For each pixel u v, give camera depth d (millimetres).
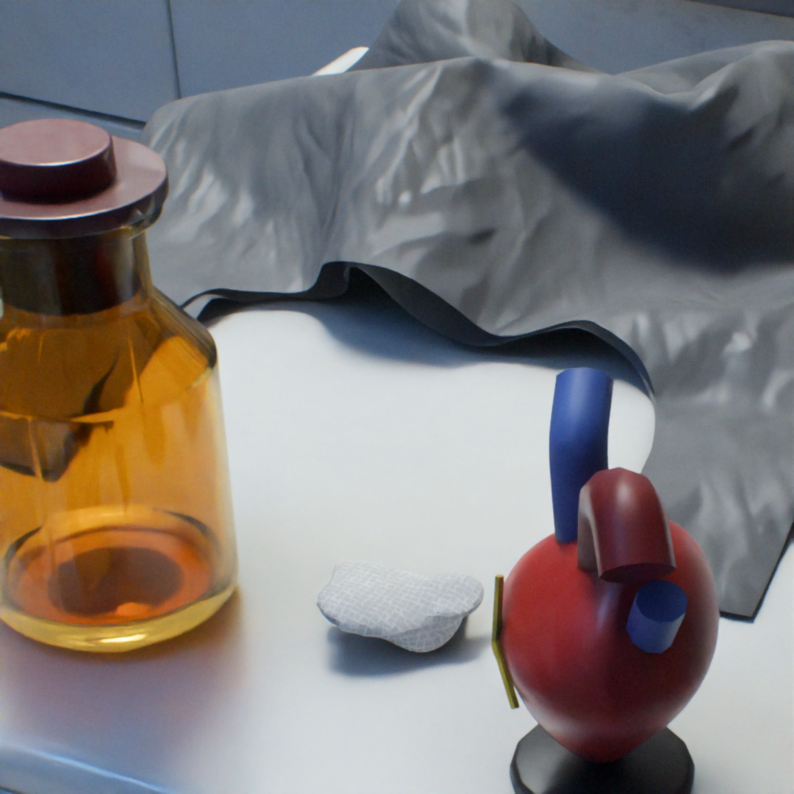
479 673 613
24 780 587
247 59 1121
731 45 1006
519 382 752
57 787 583
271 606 638
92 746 584
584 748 534
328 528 673
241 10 1104
